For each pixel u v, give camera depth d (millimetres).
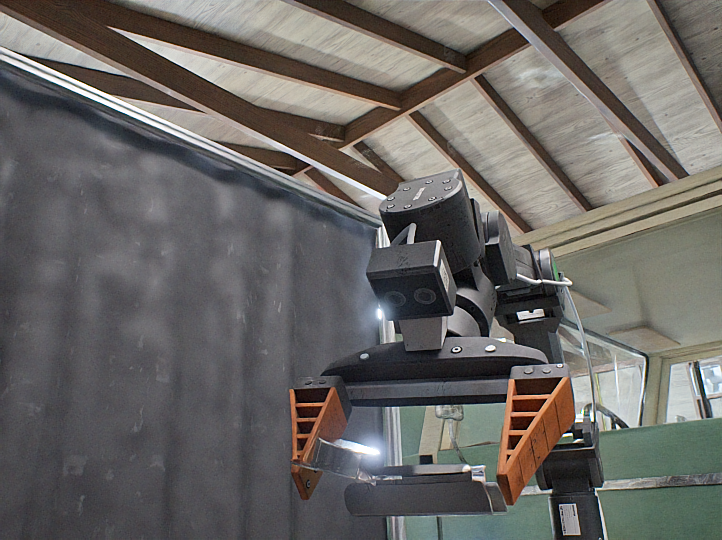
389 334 1243
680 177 3472
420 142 5370
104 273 895
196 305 986
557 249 1793
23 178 849
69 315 836
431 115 5105
